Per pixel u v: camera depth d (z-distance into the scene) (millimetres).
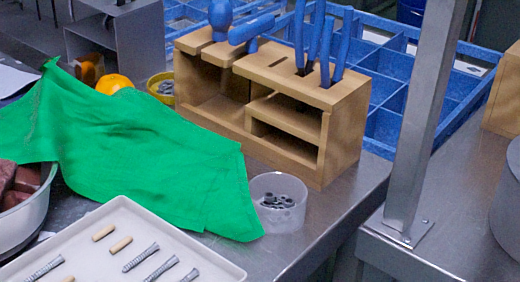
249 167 831
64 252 683
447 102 1195
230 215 711
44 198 683
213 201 727
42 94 729
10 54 1077
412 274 717
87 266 667
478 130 929
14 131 753
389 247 722
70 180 746
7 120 761
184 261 678
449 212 769
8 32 1143
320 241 722
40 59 1065
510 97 884
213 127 874
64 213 739
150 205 744
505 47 2501
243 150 853
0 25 1167
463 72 1412
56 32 1151
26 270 658
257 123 848
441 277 691
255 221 701
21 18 1197
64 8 1159
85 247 691
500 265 696
